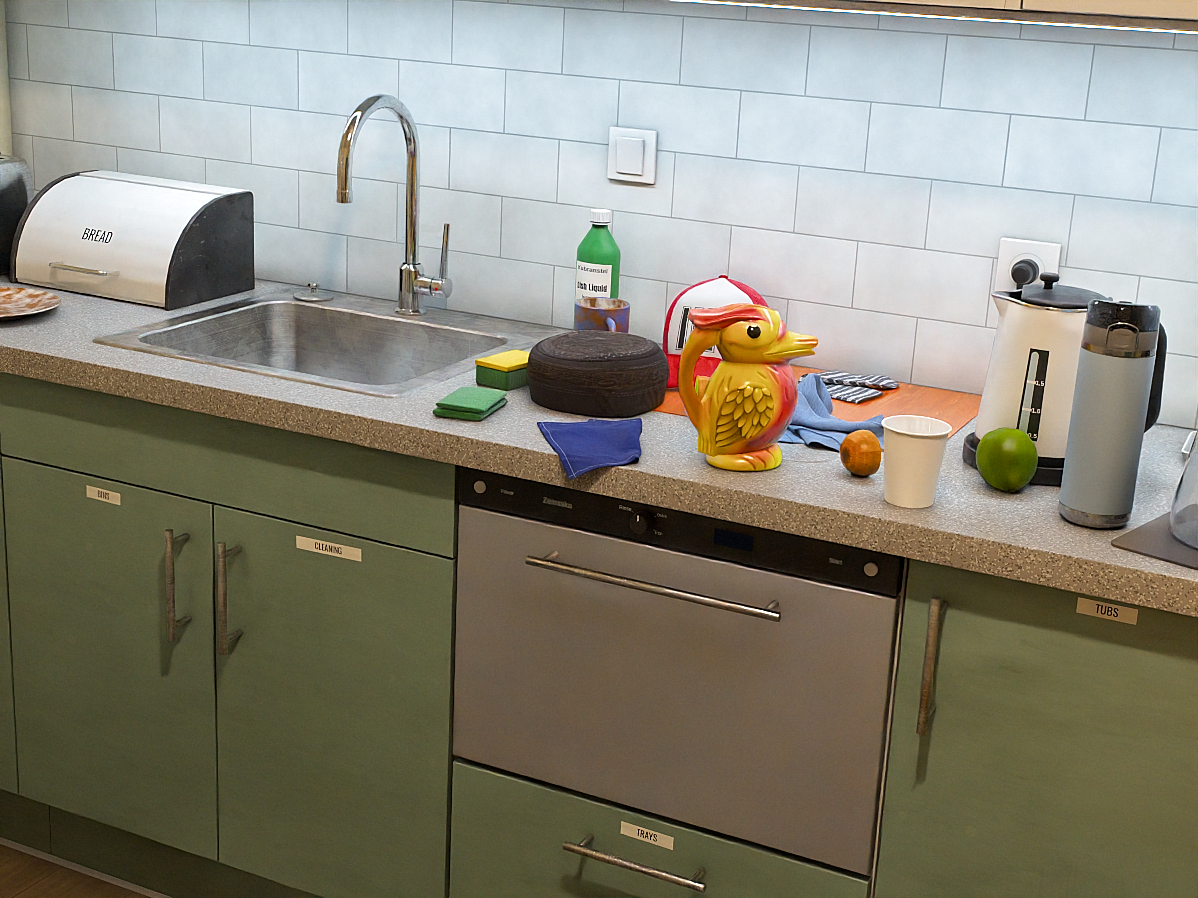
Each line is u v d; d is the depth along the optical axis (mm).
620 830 2243
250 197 2891
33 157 3196
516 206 2754
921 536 1914
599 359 2267
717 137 2569
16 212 2949
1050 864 1982
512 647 2250
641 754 2197
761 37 2502
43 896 2767
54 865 2856
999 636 1943
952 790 2016
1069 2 1987
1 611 2685
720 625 2099
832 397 2420
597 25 2615
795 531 1984
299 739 2465
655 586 2080
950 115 2404
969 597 1949
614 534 2138
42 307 2694
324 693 2423
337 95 2859
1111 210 2336
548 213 2731
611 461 2085
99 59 3070
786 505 1981
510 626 2243
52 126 3157
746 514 2007
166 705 2571
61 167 3171
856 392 2441
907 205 2462
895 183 2462
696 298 2457
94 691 2633
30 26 3124
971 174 2410
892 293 2503
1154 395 2092
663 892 2235
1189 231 2297
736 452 2074
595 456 2100
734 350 2038
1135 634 1872
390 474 2280
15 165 2939
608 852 2260
